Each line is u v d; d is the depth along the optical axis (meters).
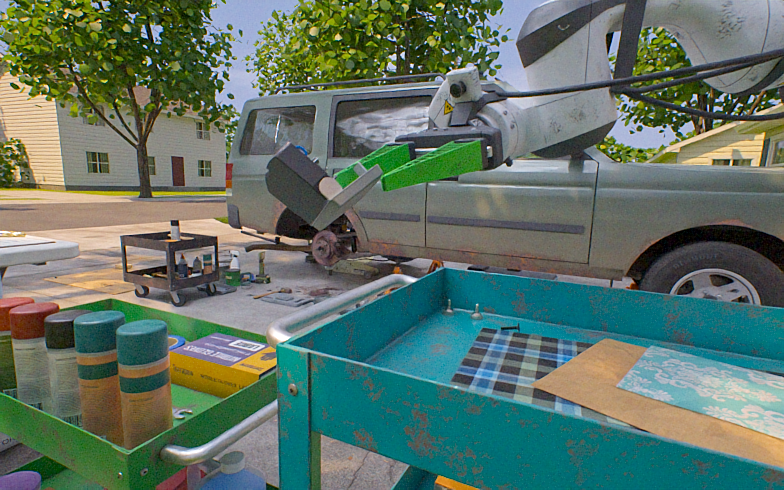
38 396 0.727
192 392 0.847
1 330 0.753
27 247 1.237
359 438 0.340
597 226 2.486
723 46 0.497
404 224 3.049
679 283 2.372
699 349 0.573
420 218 2.984
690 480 0.239
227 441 0.604
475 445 0.295
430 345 0.558
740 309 0.550
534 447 0.276
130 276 3.227
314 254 3.672
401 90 3.138
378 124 4.801
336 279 4.158
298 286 3.835
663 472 0.244
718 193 2.213
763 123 8.736
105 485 0.586
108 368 0.637
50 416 0.630
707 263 2.292
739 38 0.485
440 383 0.301
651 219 2.357
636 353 0.541
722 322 0.560
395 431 0.324
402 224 3.056
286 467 0.378
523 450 0.280
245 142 3.911
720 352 0.564
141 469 0.566
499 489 0.292
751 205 2.158
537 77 0.512
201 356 0.849
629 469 0.252
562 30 0.474
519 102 0.558
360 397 0.334
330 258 3.601
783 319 0.532
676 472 0.241
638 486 0.251
